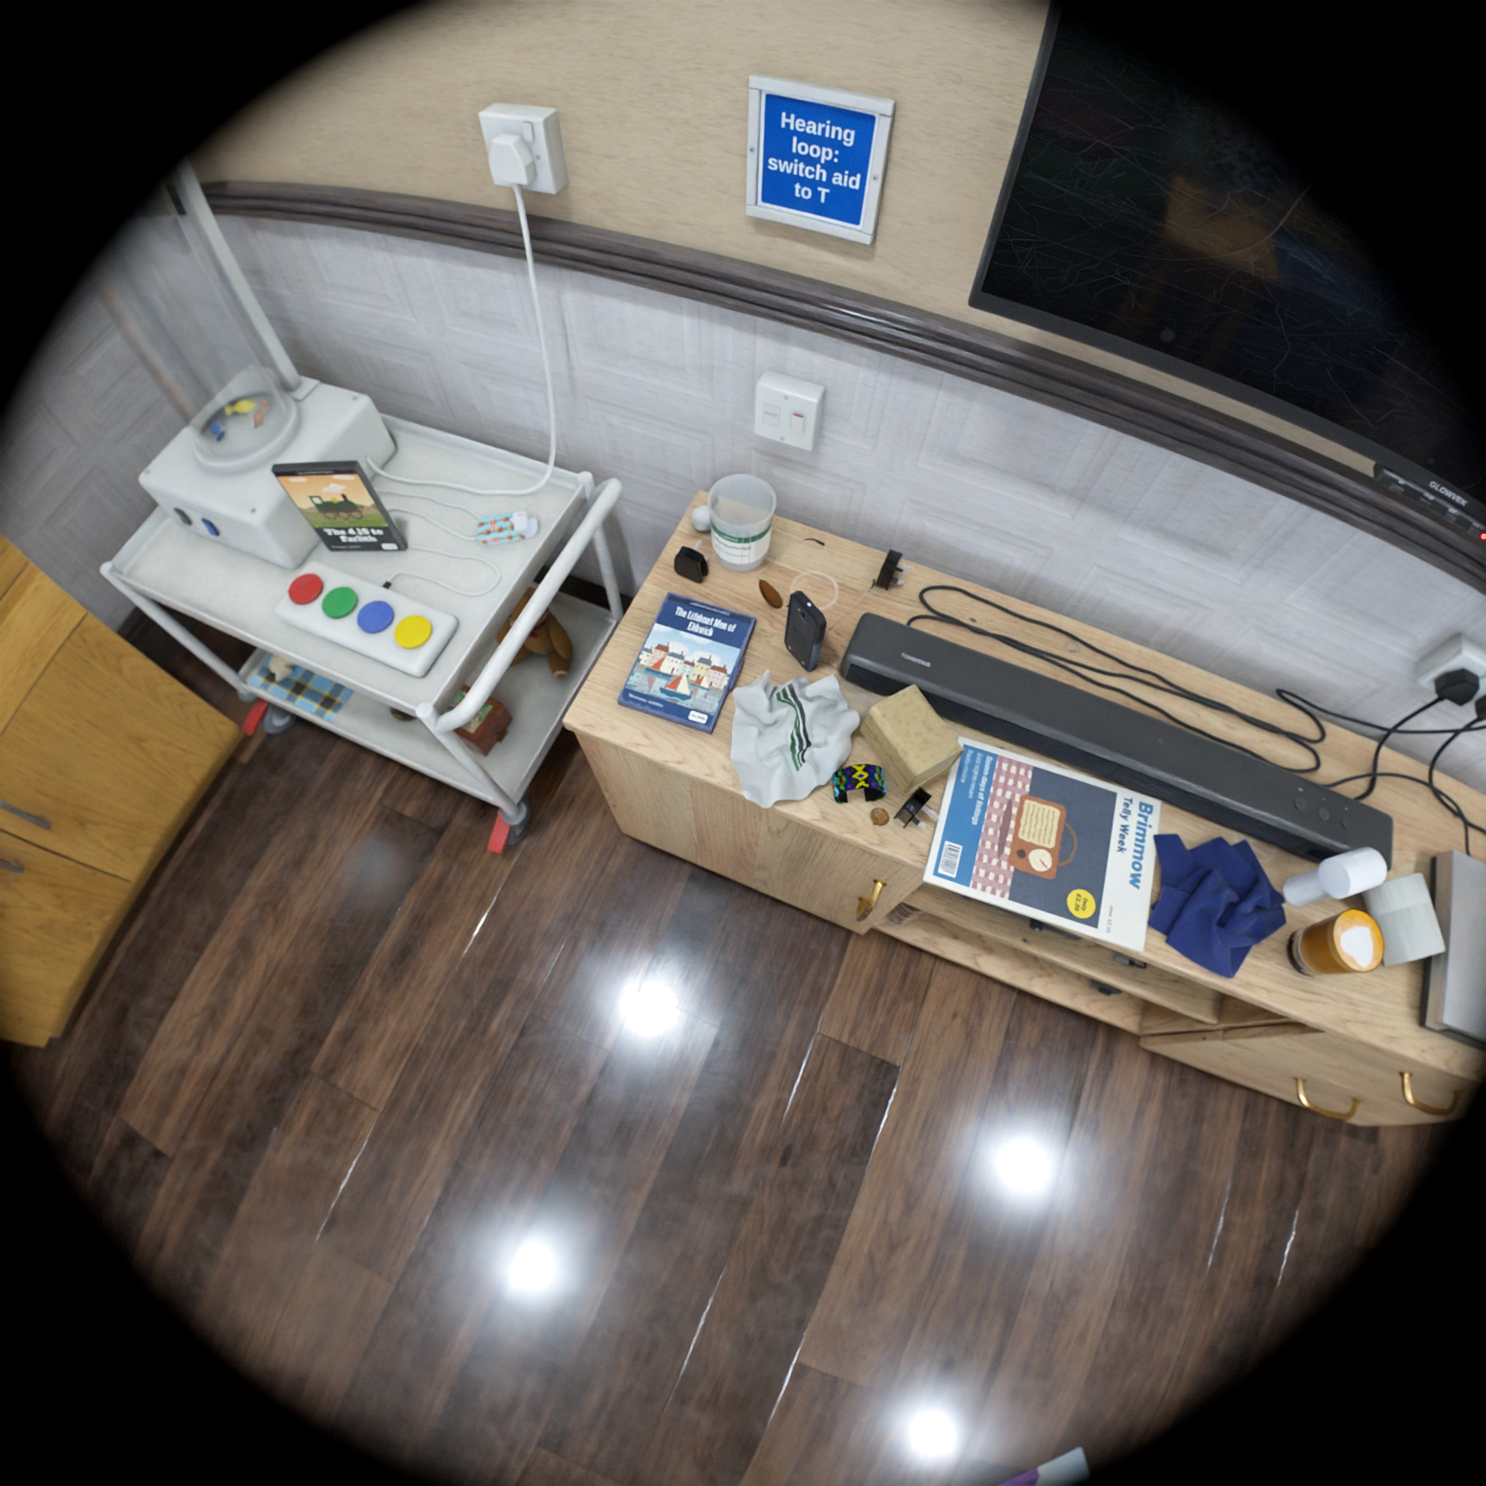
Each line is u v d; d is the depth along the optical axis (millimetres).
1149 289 534
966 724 954
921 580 1051
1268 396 563
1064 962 1079
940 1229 1223
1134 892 858
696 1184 1250
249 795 1534
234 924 1415
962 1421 1083
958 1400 1099
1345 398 528
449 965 1399
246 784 1545
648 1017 1370
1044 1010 1387
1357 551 768
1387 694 924
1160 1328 1140
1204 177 441
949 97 560
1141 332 568
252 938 1405
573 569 1575
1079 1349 1131
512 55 649
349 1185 1223
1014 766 925
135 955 1376
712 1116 1299
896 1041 1361
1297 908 856
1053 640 1013
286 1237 1176
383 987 1377
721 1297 1172
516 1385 1096
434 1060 1324
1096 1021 1379
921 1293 1178
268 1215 1190
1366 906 842
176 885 1443
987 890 857
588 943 1425
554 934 1430
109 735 1184
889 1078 1333
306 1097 1284
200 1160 1221
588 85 661
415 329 1090
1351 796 922
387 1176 1234
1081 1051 1355
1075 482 873
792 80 591
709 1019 1371
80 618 1053
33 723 1025
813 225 708
